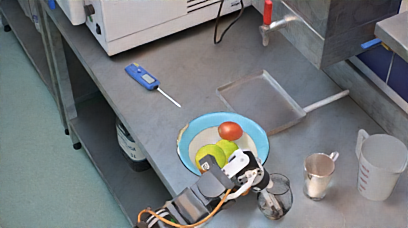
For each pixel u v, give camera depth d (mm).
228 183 1424
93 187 2899
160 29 2127
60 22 2235
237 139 1785
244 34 2197
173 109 1965
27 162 2992
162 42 2168
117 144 2801
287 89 2024
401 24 1364
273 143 1877
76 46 2153
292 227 1688
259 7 1877
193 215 1421
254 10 2284
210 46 2156
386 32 1350
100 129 2858
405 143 1849
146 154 1870
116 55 2124
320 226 1690
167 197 2617
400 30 1351
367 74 1956
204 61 2107
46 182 2916
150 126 1918
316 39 1682
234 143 1772
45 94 3284
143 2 2022
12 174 2945
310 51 1727
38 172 2954
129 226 2764
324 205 1734
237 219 1703
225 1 2196
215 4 2183
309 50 1730
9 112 3200
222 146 1752
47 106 3228
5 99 3259
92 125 2873
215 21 2242
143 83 2019
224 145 1753
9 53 3487
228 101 1982
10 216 2795
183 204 1431
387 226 1691
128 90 2017
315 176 1660
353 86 1968
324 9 1603
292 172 1807
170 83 2039
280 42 2171
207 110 1963
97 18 2039
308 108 1945
